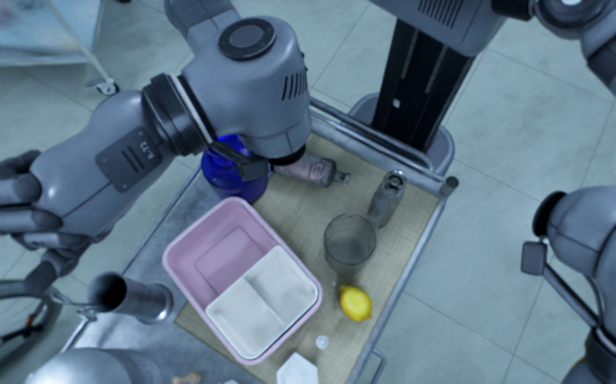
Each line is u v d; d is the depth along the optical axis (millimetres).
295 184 857
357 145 886
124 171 300
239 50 303
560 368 1520
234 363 741
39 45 1750
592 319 326
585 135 1840
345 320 764
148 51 2027
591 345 308
